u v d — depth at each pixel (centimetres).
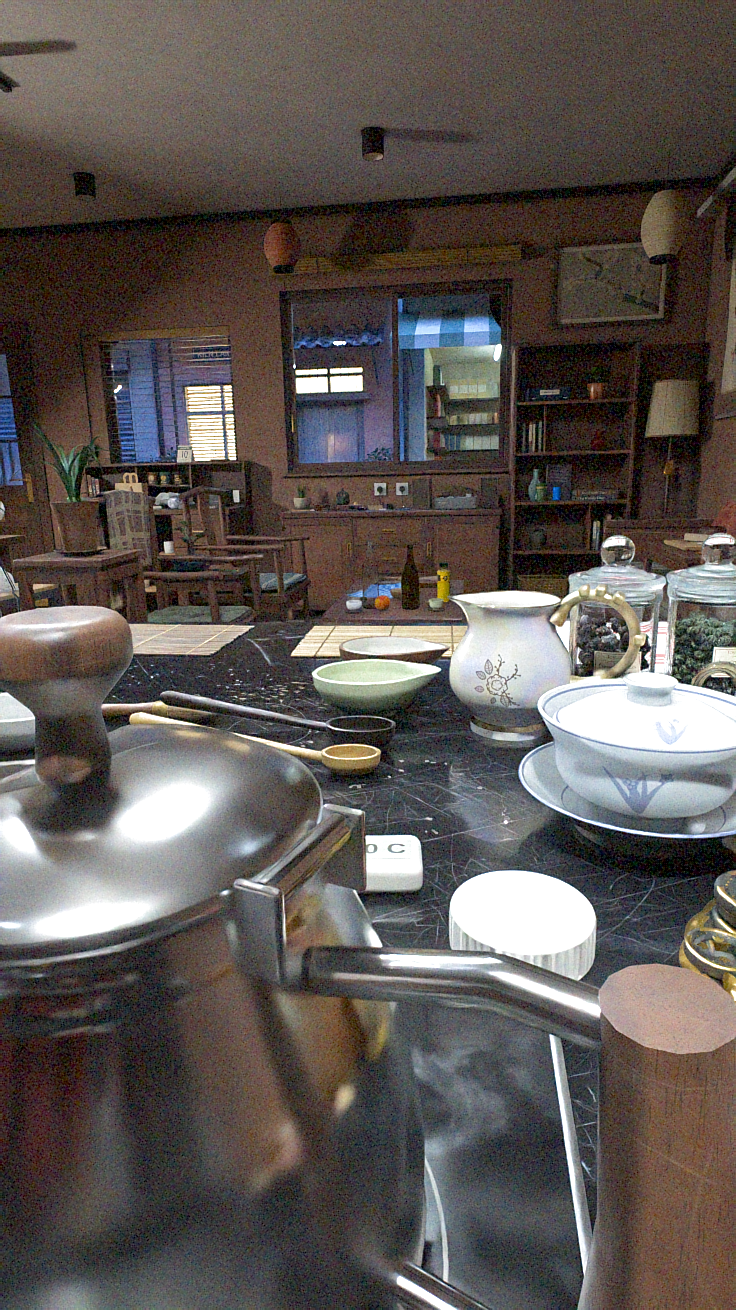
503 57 316.3
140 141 387.8
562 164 430.0
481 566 495.6
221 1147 11.2
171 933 11.2
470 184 457.1
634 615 49.1
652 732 34.7
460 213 480.2
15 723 48.2
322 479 535.1
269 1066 11.9
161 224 503.5
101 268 518.9
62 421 550.2
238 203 480.1
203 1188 11.0
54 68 316.7
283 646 81.9
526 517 521.0
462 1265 16.9
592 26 295.5
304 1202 11.9
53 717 13.9
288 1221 11.7
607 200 467.2
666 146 408.9
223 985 11.7
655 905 32.3
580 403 474.7
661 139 399.9
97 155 403.5
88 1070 10.7
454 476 522.2
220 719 58.0
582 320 485.5
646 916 31.5
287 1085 12.0
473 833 39.0
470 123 376.2
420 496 502.3
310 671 71.4
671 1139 9.8
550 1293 16.3
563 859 36.2
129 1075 10.8
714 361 460.6
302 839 12.9
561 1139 20.0
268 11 281.0
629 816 36.7
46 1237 10.3
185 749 15.3
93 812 12.6
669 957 28.8
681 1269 10.1
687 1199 9.9
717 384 454.6
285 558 511.9
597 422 499.1
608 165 433.0
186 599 375.0
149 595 553.9
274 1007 12.2
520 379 498.8
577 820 34.9
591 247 474.2
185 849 12.0
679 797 34.1
